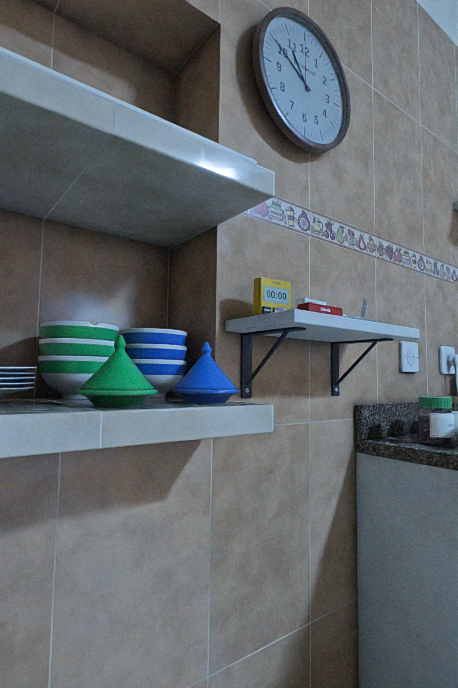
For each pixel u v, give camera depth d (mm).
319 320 624
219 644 681
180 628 639
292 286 839
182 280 816
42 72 414
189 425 496
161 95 871
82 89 438
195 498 669
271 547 764
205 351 589
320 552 845
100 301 764
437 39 1322
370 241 1021
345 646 876
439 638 764
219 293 723
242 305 754
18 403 530
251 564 733
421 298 1163
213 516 689
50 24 737
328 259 916
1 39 686
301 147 842
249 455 744
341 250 947
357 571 911
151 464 625
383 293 1044
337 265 934
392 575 845
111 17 750
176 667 631
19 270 683
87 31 779
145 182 570
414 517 816
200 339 750
